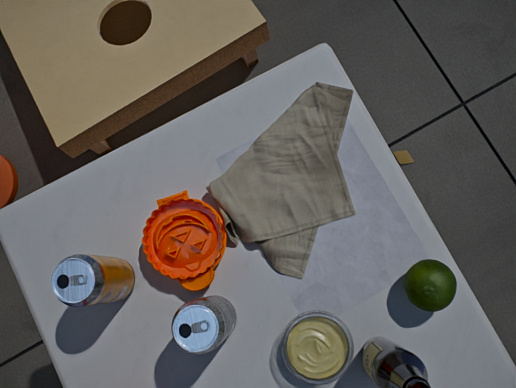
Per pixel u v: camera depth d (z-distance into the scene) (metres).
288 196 0.791
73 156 1.363
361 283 0.768
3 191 1.517
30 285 0.799
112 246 0.800
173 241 0.757
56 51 1.383
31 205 0.818
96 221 0.807
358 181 0.790
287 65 0.825
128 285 0.749
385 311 0.761
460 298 0.757
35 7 1.439
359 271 0.771
